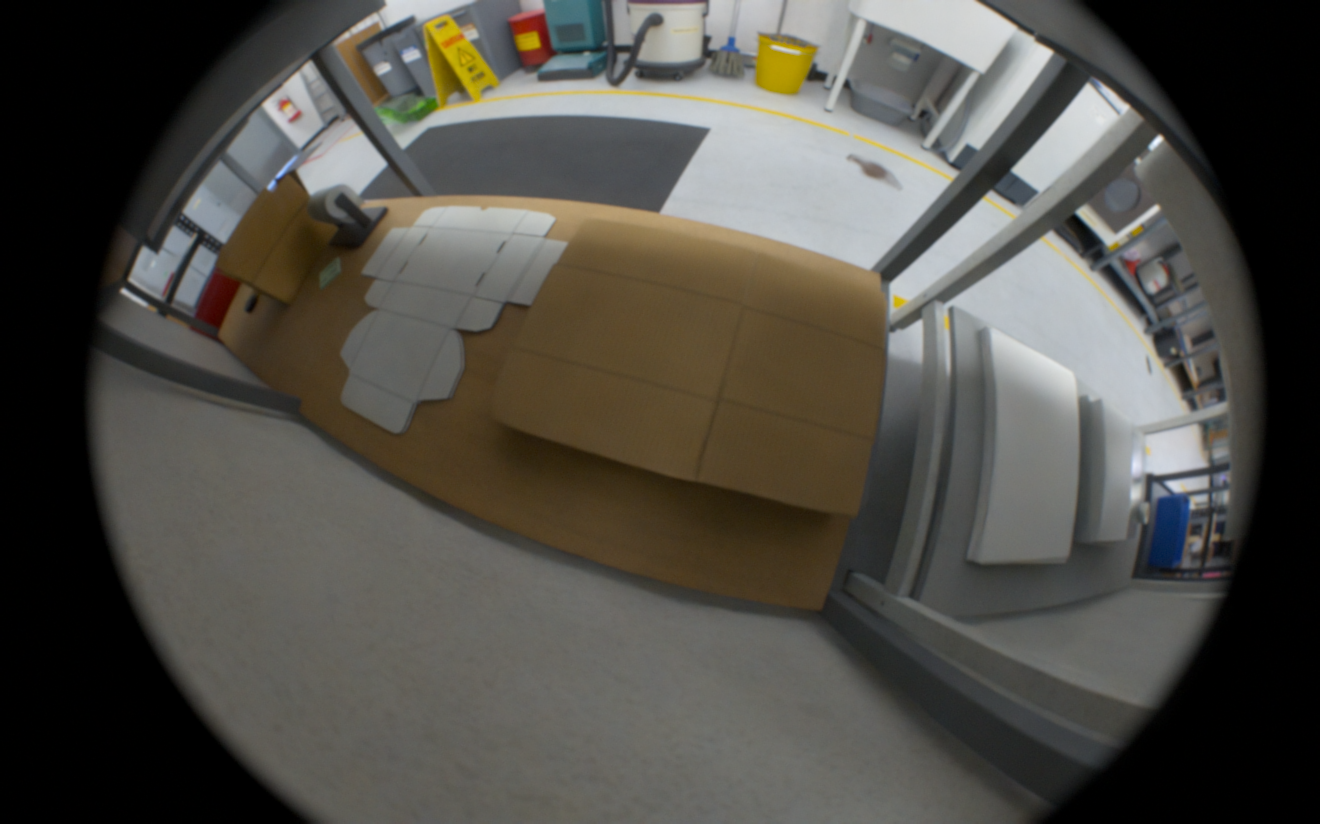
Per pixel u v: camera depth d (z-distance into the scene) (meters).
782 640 0.319
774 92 1.021
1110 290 0.850
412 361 0.459
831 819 0.053
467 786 0.052
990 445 0.417
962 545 0.391
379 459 0.421
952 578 0.377
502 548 0.390
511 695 0.140
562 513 0.410
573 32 0.842
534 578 0.337
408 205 0.572
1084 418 0.434
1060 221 0.224
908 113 0.871
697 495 0.418
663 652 0.254
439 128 0.985
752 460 0.382
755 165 0.850
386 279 0.506
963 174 0.278
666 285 0.443
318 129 1.252
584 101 0.981
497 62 0.992
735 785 0.093
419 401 0.444
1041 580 0.356
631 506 0.414
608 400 0.400
